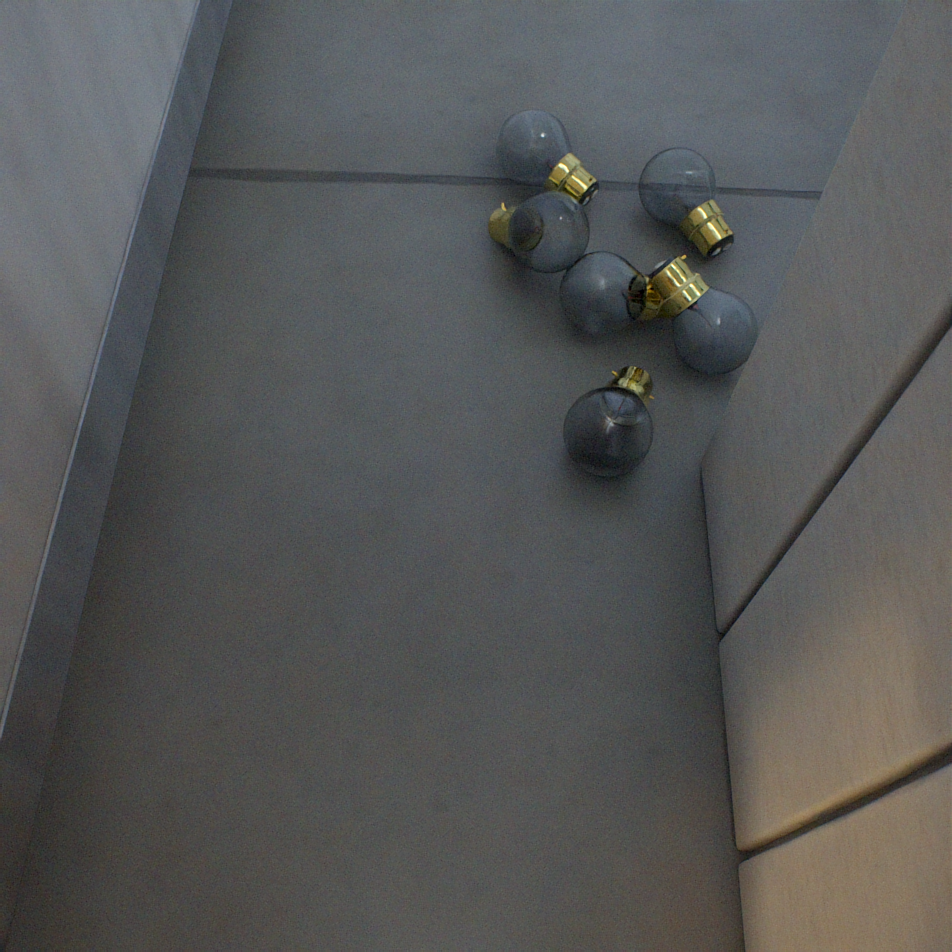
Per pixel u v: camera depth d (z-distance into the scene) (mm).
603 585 471
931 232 249
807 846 324
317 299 553
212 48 641
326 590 467
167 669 446
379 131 622
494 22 679
